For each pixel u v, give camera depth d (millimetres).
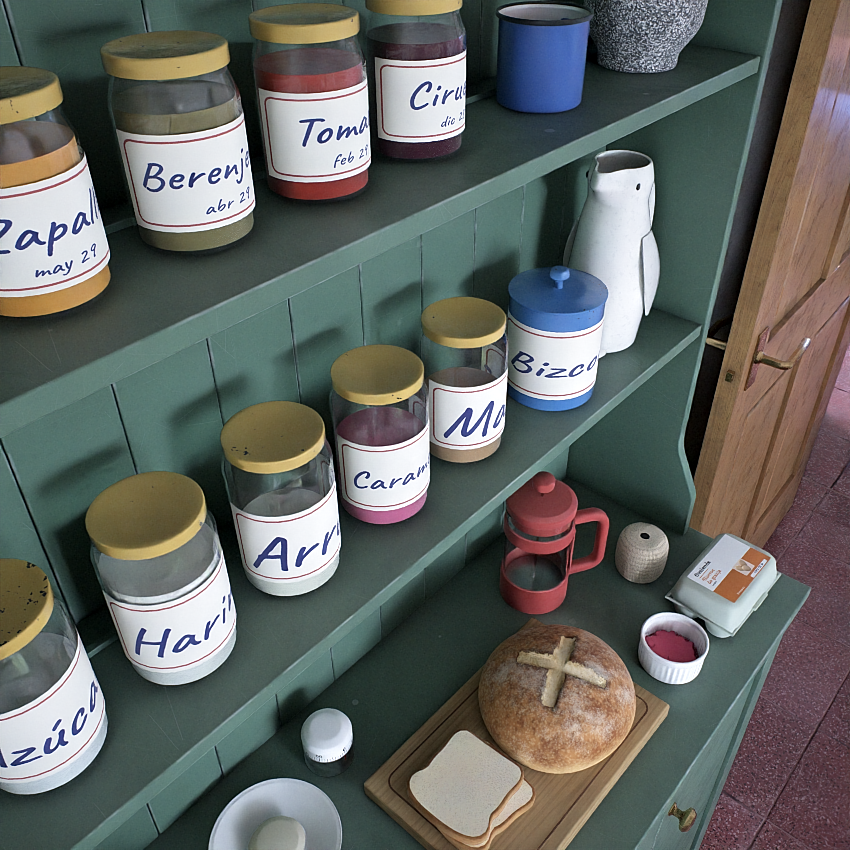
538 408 983
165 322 469
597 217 987
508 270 1050
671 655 1142
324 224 574
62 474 665
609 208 975
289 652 711
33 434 631
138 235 562
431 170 655
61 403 432
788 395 1933
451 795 950
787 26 1461
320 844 944
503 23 742
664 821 1132
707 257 1092
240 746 1019
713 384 1978
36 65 527
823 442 2951
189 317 474
